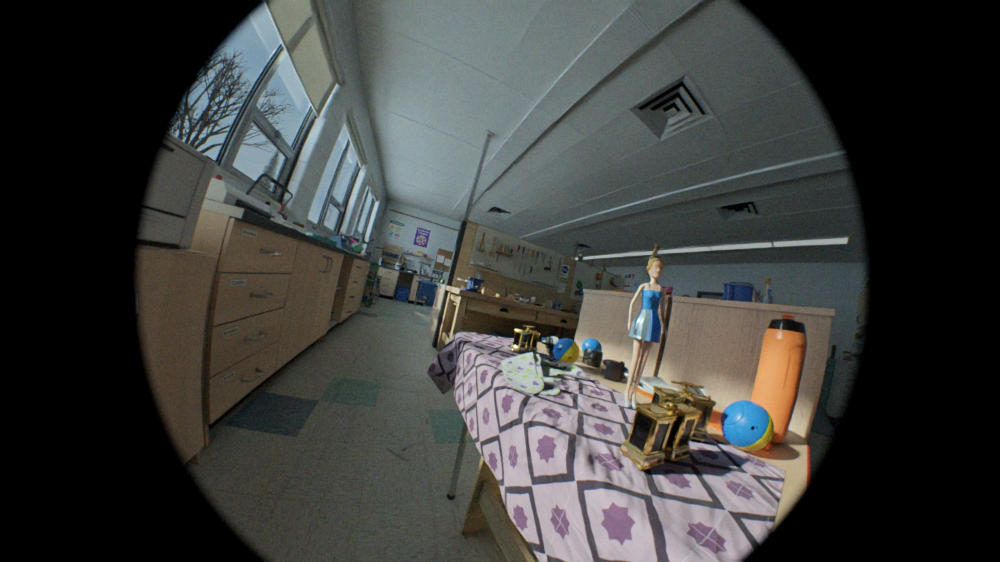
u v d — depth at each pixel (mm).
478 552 461
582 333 980
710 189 2432
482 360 474
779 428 228
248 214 523
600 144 2417
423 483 678
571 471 188
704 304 556
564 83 1701
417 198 5639
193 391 371
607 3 988
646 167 2555
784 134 1296
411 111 2465
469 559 435
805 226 2232
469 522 519
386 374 1494
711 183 2326
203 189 354
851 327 2207
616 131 2143
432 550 439
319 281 1332
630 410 344
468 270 2614
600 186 3314
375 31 1403
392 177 4571
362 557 363
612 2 972
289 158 1482
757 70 970
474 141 2918
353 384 1220
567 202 4148
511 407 311
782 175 1672
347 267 2085
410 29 1394
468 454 902
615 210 3858
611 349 820
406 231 6391
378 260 6086
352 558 351
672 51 1148
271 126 1133
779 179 1742
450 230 6964
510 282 2858
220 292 486
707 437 259
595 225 4887
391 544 424
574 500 170
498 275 2782
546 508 196
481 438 364
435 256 6794
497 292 2784
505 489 263
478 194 4592
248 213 522
